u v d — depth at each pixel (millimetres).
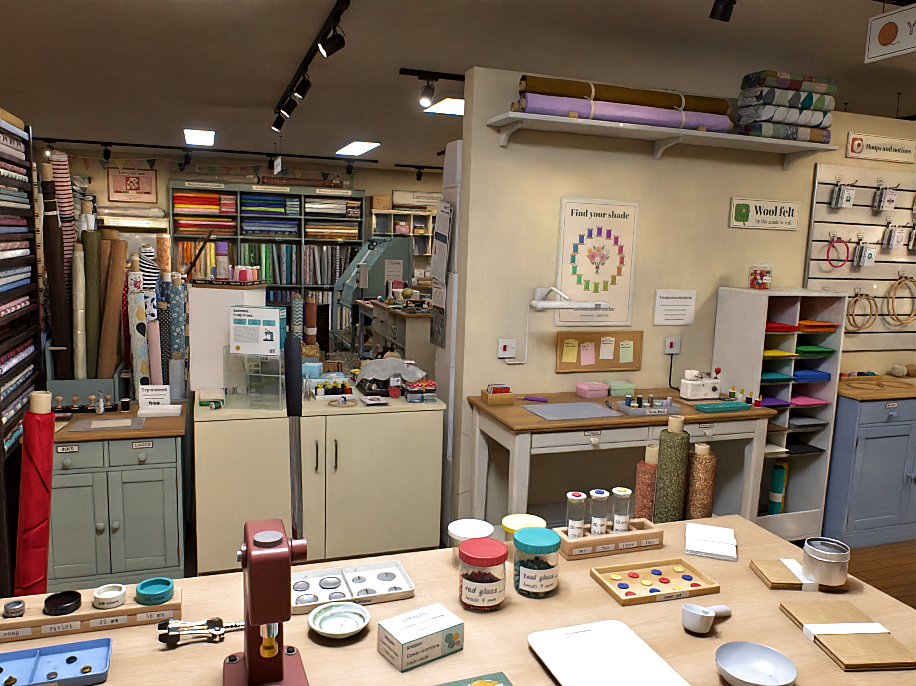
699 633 1159
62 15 3399
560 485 3560
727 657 1063
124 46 3956
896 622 1212
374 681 1005
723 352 3664
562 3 3000
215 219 9866
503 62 4042
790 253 3820
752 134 3421
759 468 3283
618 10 3063
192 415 4235
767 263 3520
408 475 3306
